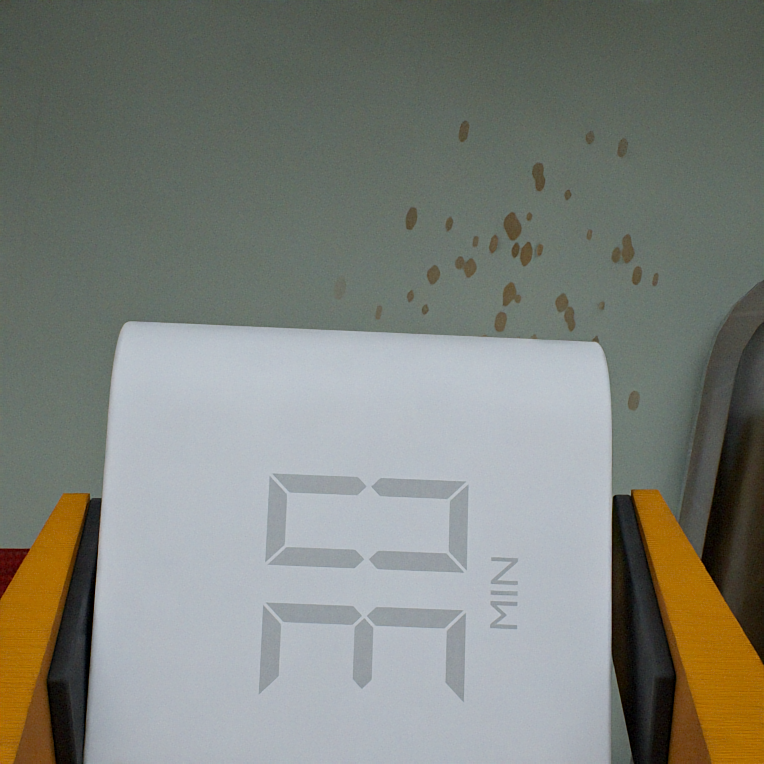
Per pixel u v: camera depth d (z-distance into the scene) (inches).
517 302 13.97
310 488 7.21
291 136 14.00
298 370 7.38
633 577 7.16
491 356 7.51
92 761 6.90
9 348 13.85
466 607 7.12
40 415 13.83
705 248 14.04
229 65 14.01
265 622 7.07
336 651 7.05
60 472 13.81
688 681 6.37
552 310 13.98
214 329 7.60
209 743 6.94
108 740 6.92
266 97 14.01
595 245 14.02
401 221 13.98
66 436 13.82
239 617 7.07
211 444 7.24
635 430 13.95
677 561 7.14
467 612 7.11
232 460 7.23
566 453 7.30
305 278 13.94
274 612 7.08
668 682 6.61
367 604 7.10
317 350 7.48
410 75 14.05
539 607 7.13
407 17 14.07
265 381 7.34
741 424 13.76
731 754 5.98
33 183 13.92
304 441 7.26
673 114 14.09
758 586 13.77
